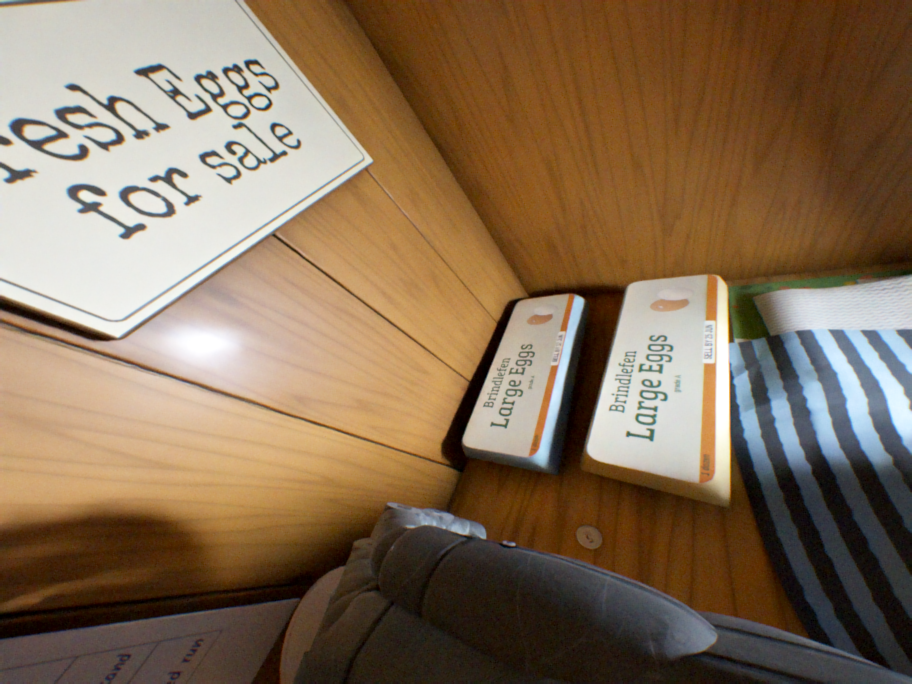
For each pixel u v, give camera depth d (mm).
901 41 189
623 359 298
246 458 184
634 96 247
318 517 220
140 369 151
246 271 184
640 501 266
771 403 265
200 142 154
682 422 236
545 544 274
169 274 144
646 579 230
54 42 118
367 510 254
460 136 312
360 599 56
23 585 121
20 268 112
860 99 216
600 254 405
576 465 310
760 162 266
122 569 143
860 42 194
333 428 231
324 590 191
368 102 257
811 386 254
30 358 123
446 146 326
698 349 272
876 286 294
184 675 153
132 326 134
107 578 139
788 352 280
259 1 190
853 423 235
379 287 265
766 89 224
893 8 180
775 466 240
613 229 365
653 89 240
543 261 444
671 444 228
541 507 297
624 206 335
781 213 299
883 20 184
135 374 146
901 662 162
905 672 159
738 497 239
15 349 120
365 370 253
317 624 178
